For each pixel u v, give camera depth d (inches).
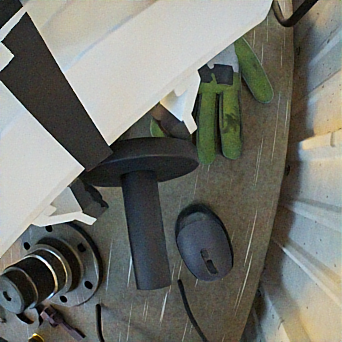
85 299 12.62
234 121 11.40
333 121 10.93
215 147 11.97
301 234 12.85
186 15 3.08
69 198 5.17
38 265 10.26
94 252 12.66
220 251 11.27
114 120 3.61
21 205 3.46
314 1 7.67
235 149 11.71
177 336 12.76
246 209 12.45
